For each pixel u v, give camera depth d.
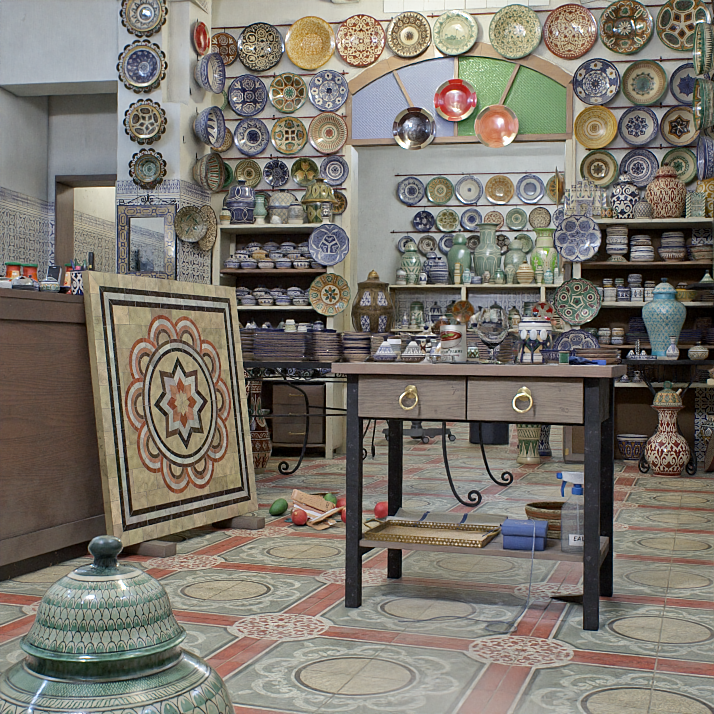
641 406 7.195
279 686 2.276
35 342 3.405
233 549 3.846
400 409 2.912
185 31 6.977
